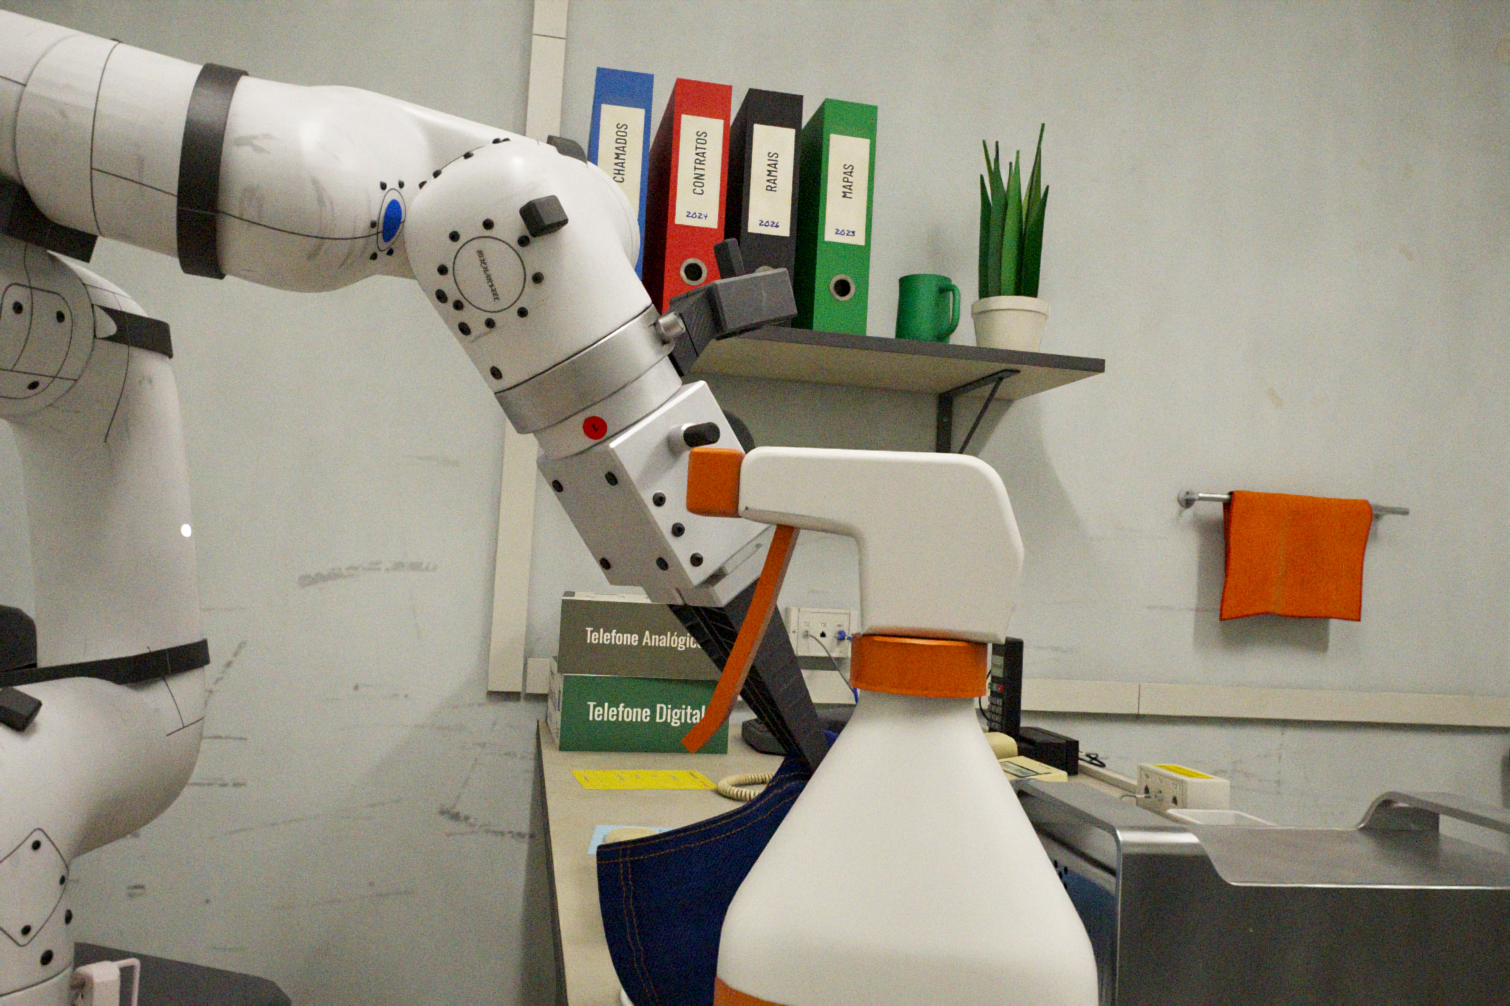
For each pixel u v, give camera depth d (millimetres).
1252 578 1863
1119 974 274
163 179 435
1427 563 2018
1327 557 1894
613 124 1474
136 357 549
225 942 1613
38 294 475
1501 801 2025
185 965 1381
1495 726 2030
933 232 1866
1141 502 1916
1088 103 1931
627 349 450
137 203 442
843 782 268
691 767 1342
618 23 1781
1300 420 1982
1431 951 288
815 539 1805
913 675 266
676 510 460
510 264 430
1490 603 2039
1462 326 2054
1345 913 285
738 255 513
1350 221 2019
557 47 1741
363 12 1707
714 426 441
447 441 1702
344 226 441
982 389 1782
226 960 1612
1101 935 285
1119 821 286
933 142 1874
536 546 1721
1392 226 2035
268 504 1650
